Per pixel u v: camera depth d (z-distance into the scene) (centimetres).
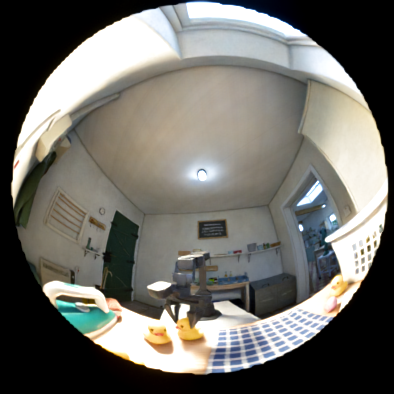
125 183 186.6
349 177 24.8
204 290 48.5
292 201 170.1
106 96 55.0
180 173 170.8
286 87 62.7
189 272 191.3
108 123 95.1
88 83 13.9
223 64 55.8
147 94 79.1
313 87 28.2
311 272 173.3
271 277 145.5
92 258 101.2
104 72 14.5
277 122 99.9
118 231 183.3
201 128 114.9
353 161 19.6
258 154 140.7
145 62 24.4
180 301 19.9
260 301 100.1
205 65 59.0
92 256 102.8
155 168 161.1
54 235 47.7
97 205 140.5
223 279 163.9
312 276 140.8
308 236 421.1
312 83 26.4
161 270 196.8
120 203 201.6
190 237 239.6
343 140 24.1
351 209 37.9
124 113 90.6
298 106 75.8
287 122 96.8
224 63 51.8
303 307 10.9
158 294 15.7
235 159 149.6
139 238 246.3
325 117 32.7
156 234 251.8
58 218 61.6
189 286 24.0
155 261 210.3
